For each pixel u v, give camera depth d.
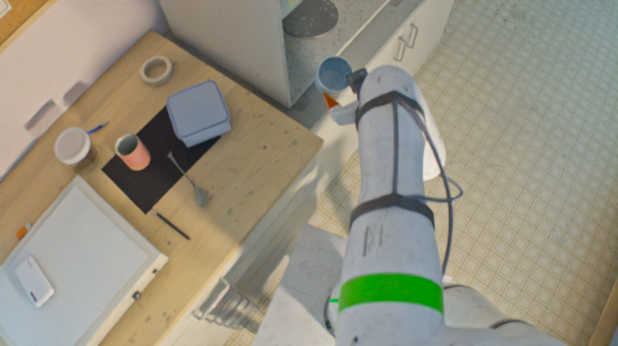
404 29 1.530
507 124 2.148
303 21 1.359
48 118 1.187
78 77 1.206
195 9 1.137
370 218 0.508
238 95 1.226
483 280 1.827
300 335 0.993
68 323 0.907
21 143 1.139
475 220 1.943
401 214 0.498
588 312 1.734
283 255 1.606
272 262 1.519
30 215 1.089
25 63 1.006
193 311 1.076
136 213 1.087
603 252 1.847
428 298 0.437
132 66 1.285
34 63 1.033
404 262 0.454
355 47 1.363
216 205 1.092
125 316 0.978
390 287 0.437
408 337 0.404
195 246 1.049
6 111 1.031
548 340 0.419
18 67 0.992
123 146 1.098
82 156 1.058
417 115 0.601
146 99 1.232
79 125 1.204
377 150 0.580
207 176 1.126
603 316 1.521
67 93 1.202
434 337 0.410
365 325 0.421
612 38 2.409
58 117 1.221
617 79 2.271
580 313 1.735
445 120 2.163
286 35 1.372
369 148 0.593
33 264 0.950
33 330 0.897
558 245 1.875
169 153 1.156
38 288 0.925
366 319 0.425
